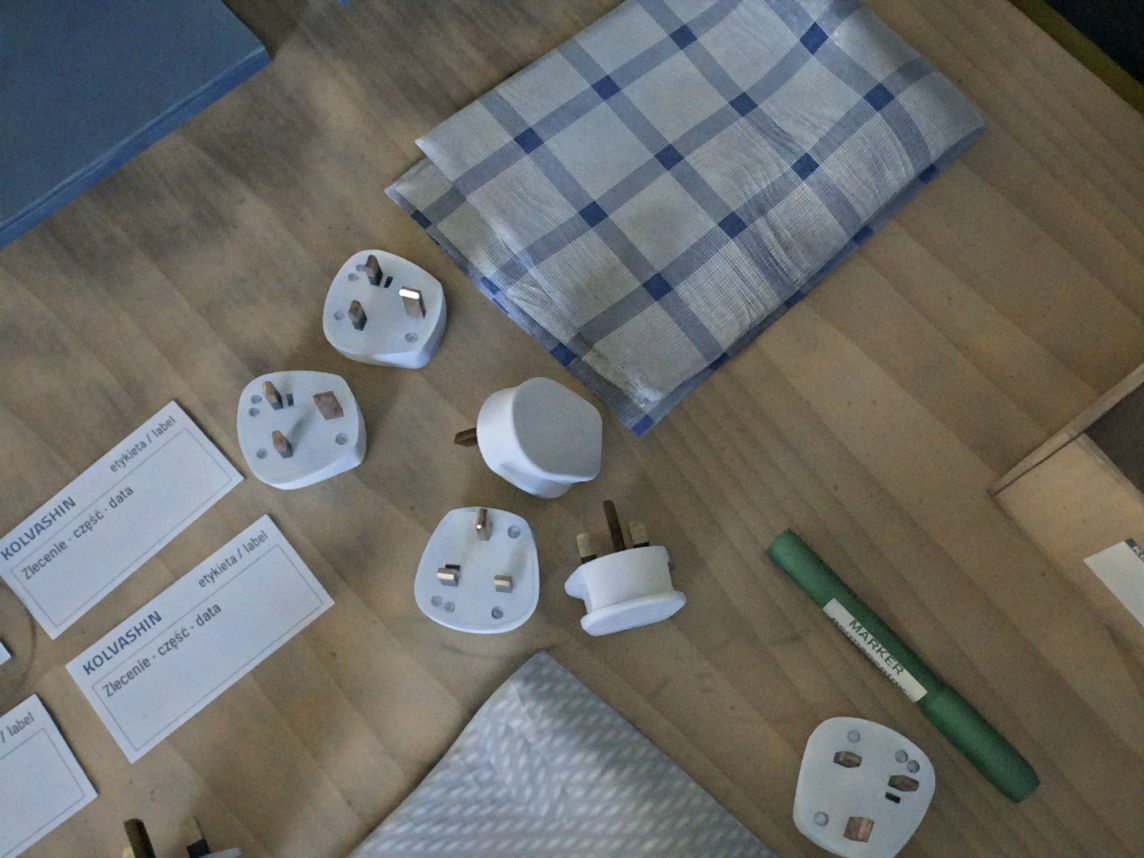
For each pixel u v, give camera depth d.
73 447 0.481
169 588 0.461
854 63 0.526
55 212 0.519
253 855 0.429
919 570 0.469
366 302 0.484
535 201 0.517
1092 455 0.399
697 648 0.457
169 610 0.458
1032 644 0.460
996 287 0.514
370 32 0.555
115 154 0.518
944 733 0.437
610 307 0.498
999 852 0.433
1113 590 0.441
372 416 0.488
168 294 0.506
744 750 0.444
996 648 0.459
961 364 0.501
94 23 0.537
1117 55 1.642
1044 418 0.493
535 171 0.522
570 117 0.531
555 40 0.555
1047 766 0.444
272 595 0.461
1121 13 1.667
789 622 0.461
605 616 0.413
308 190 0.525
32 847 0.428
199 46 0.534
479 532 0.437
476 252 0.509
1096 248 0.521
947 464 0.485
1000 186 0.531
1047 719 0.450
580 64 0.541
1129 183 0.533
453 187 0.520
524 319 0.501
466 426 0.487
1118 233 0.524
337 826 0.433
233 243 0.515
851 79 0.524
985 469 0.485
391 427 0.487
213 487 0.476
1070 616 0.464
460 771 0.433
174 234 0.516
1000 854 0.433
